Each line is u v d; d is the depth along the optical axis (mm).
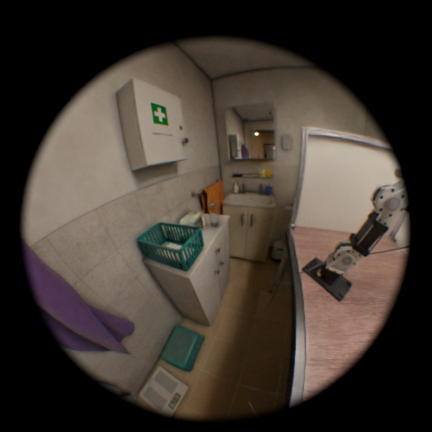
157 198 660
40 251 186
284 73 636
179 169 800
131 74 288
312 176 573
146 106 336
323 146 464
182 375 597
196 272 561
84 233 326
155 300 702
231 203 1225
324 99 636
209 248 645
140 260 591
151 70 355
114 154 383
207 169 1180
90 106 225
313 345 220
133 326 444
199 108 851
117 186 432
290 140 984
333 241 575
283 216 1492
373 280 306
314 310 307
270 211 1125
